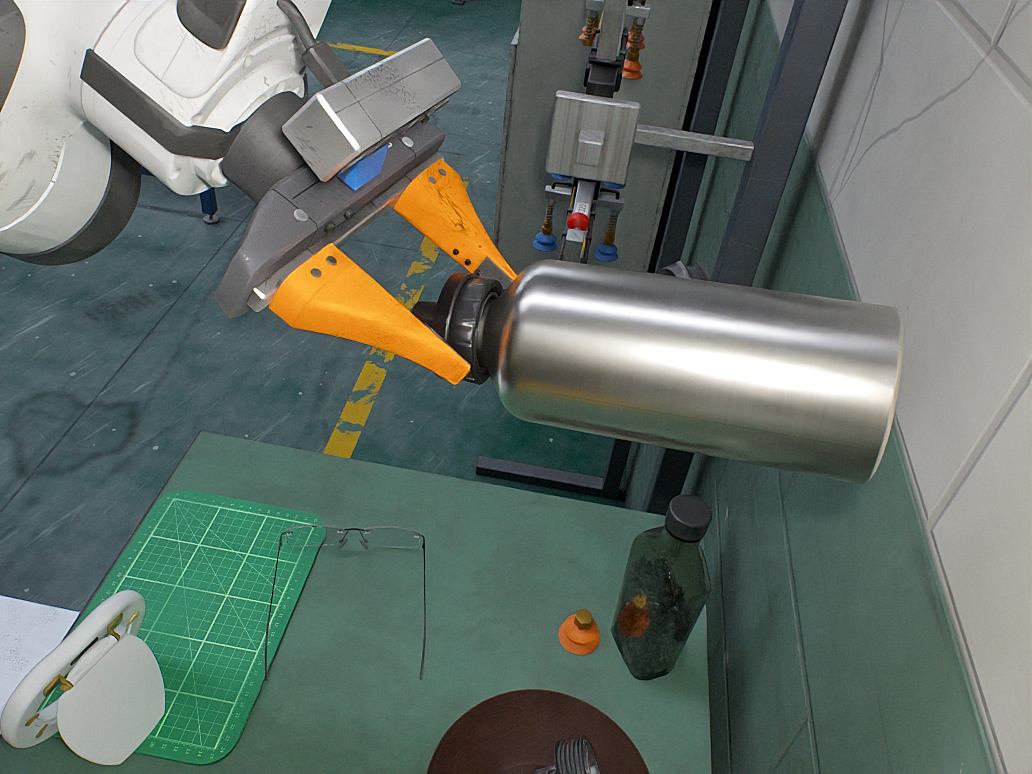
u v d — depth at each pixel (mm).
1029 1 453
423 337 343
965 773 385
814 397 309
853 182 702
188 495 873
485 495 918
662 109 1944
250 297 315
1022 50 451
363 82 316
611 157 797
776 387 312
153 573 796
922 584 458
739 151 853
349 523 870
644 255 2193
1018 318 408
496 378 351
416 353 348
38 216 386
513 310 341
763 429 319
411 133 402
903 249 568
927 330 508
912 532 481
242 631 759
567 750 642
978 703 384
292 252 324
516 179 2112
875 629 508
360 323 334
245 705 706
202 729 687
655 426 335
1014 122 446
